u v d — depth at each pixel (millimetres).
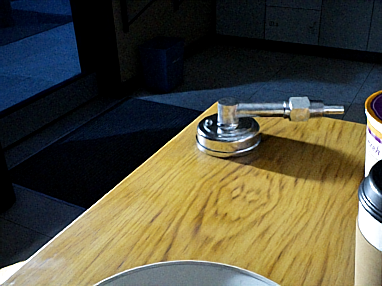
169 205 420
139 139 2525
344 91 3005
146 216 408
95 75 2990
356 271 288
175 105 2905
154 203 424
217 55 3745
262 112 490
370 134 340
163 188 445
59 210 1993
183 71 3448
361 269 277
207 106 2881
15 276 349
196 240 377
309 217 398
